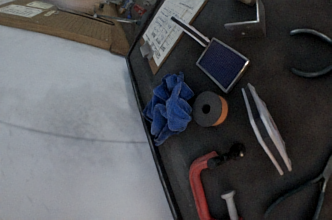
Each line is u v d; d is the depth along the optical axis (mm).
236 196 125
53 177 185
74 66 471
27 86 289
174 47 331
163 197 268
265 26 137
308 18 73
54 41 515
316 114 67
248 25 138
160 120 264
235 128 166
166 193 226
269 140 74
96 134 324
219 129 190
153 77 393
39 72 350
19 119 217
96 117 364
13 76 273
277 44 122
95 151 287
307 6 70
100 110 391
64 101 339
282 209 62
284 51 113
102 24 855
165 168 270
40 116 262
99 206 190
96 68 535
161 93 290
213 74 209
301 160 70
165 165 272
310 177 52
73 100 361
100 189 221
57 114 298
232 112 177
